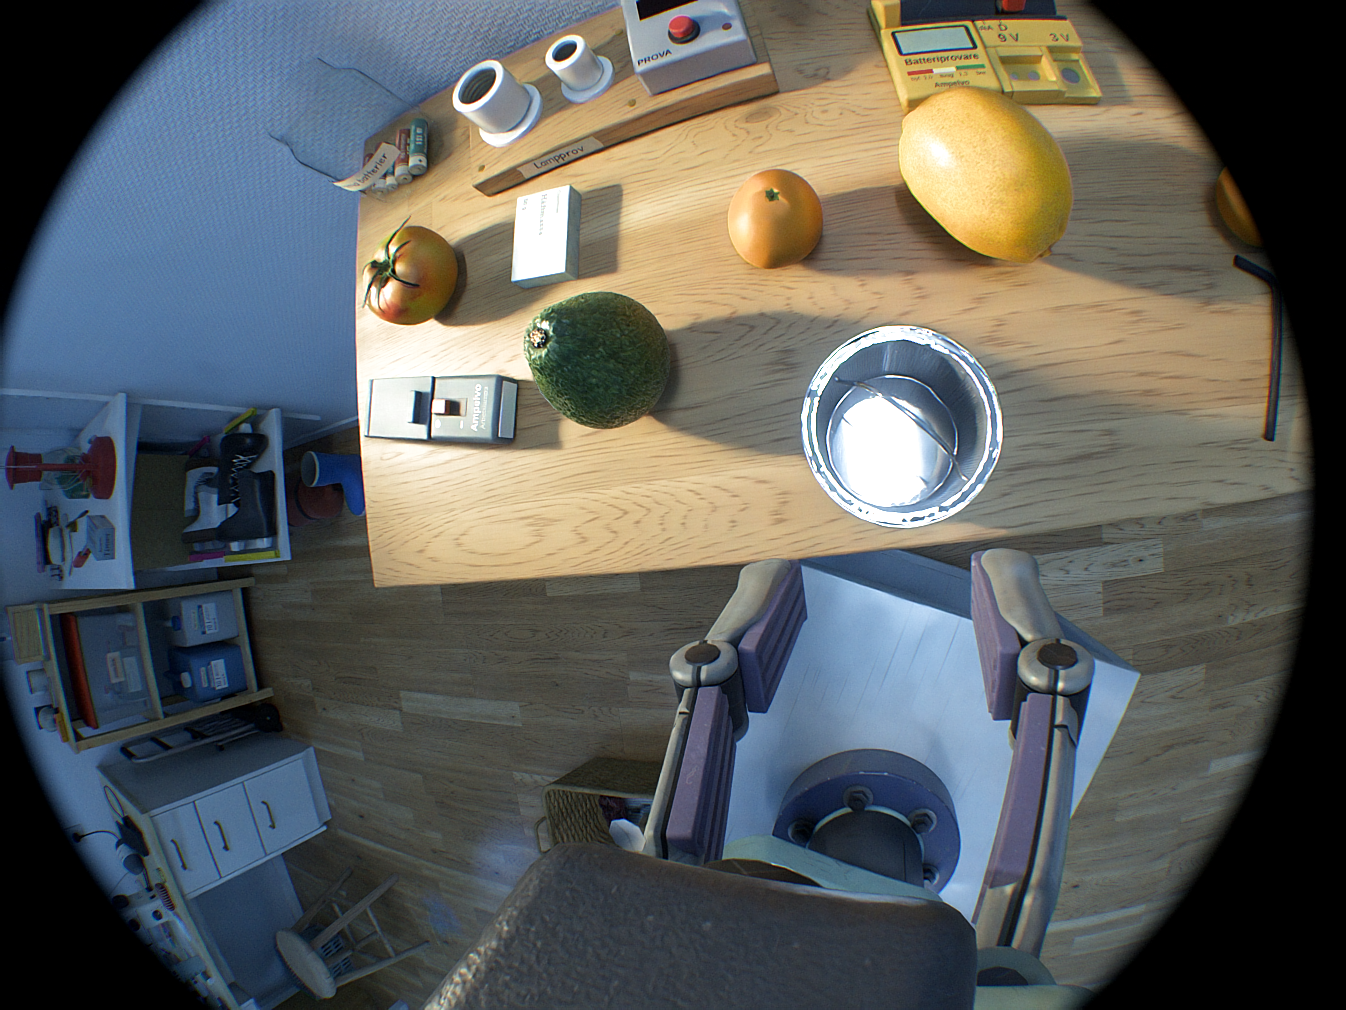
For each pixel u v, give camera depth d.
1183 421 0.202
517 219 0.326
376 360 0.397
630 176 0.313
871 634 0.450
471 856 1.483
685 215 0.301
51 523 1.114
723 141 0.290
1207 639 0.770
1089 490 0.225
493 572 0.357
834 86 0.263
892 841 0.360
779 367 0.284
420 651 1.511
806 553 0.281
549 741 1.350
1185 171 0.186
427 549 0.379
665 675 1.225
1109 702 0.367
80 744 1.090
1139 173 0.199
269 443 1.228
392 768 1.592
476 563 0.362
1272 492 0.179
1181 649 0.796
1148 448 0.212
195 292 0.609
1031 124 0.169
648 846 0.059
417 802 1.557
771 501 0.288
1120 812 0.831
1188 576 0.793
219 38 0.247
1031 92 0.209
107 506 0.868
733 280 0.292
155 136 0.313
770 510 0.288
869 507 0.201
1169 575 0.812
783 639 0.105
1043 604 0.080
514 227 0.346
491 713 1.419
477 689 1.434
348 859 1.746
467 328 0.362
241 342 0.822
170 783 1.311
